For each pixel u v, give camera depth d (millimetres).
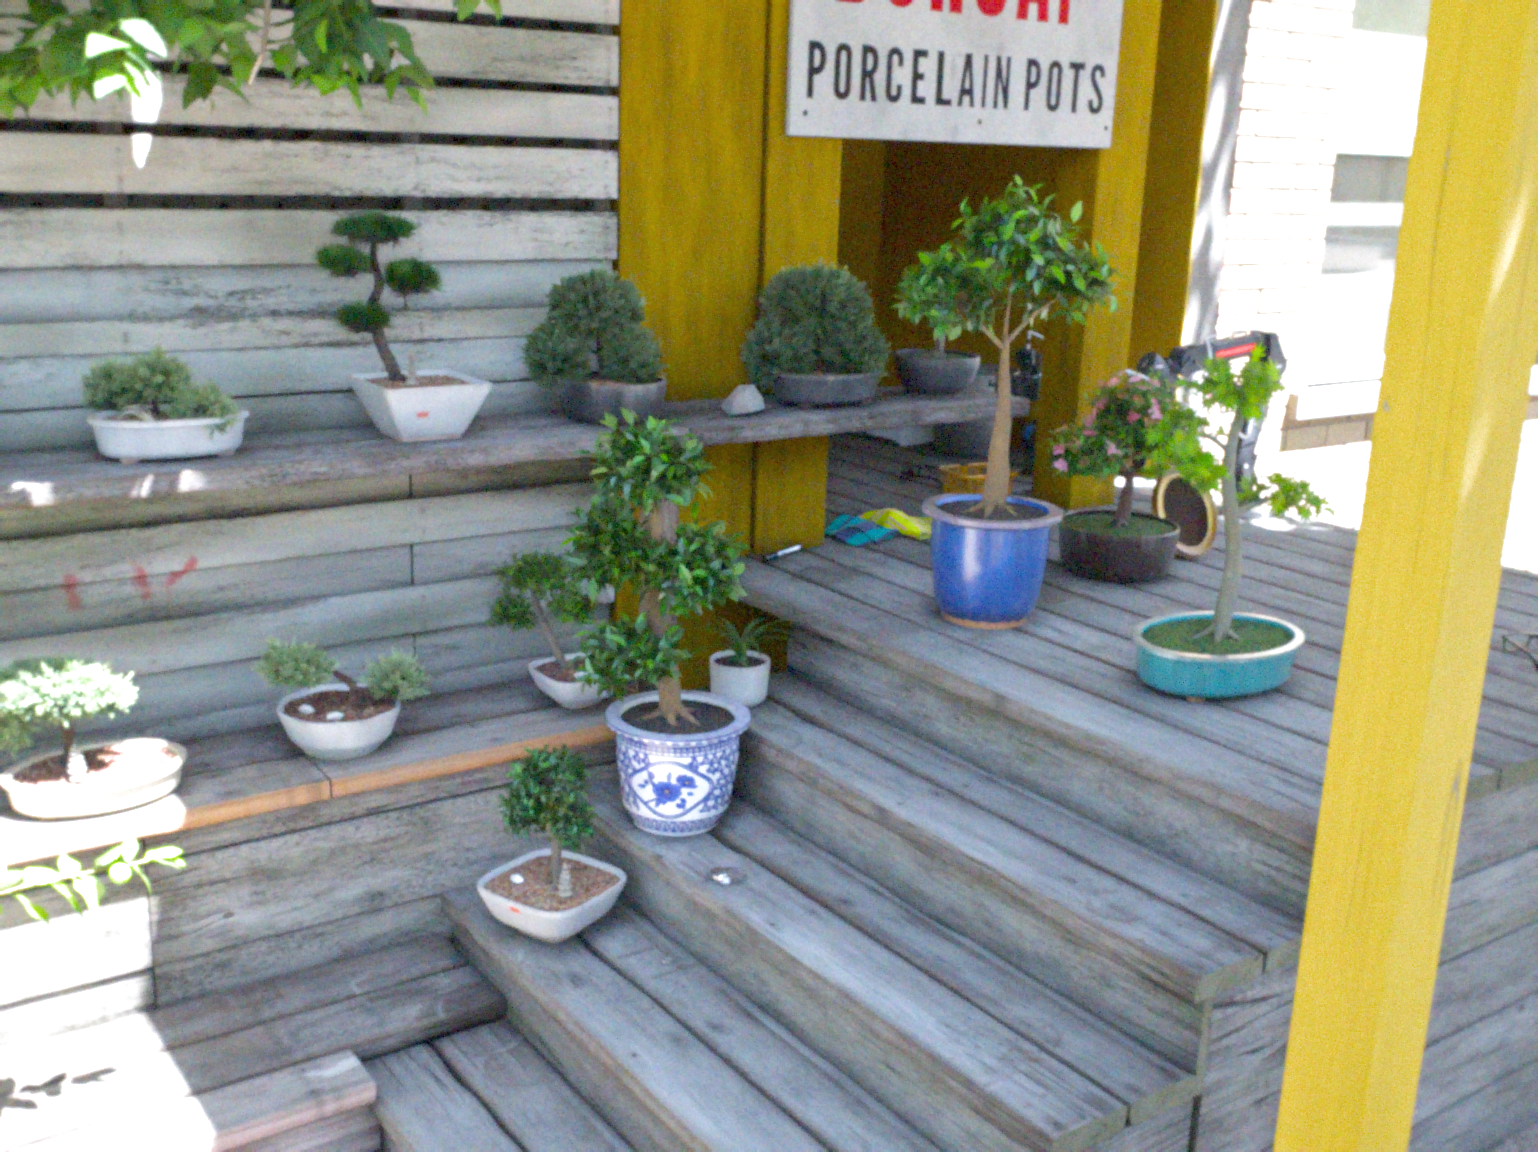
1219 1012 2131
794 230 3375
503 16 2965
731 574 2713
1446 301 1307
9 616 2677
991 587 2989
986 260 2788
